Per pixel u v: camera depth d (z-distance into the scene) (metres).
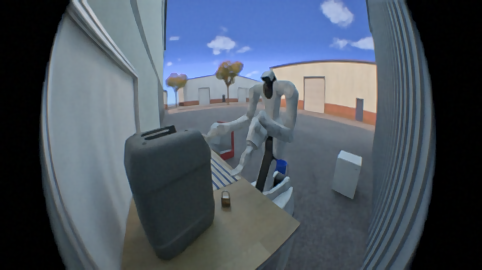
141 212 0.281
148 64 3.257
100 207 0.234
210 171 0.506
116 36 0.773
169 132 0.468
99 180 0.261
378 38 1.043
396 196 0.309
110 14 0.499
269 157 1.190
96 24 0.139
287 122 0.948
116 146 0.493
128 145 0.321
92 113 0.239
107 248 0.195
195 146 0.429
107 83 0.367
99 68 0.267
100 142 0.306
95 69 0.233
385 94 1.025
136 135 0.412
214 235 0.485
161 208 0.319
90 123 0.226
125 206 0.476
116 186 0.420
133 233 0.392
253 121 0.749
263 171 1.212
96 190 0.230
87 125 0.206
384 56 0.855
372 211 0.941
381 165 1.030
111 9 0.485
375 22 0.963
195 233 0.446
